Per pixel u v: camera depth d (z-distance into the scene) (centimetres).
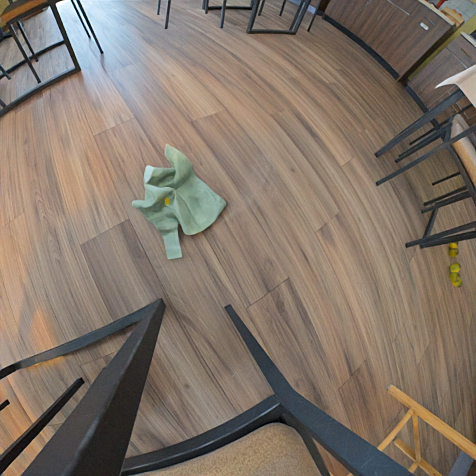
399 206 66.0
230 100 75.8
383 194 67.1
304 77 86.8
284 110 76.2
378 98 93.3
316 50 103.1
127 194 62.6
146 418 43.7
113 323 49.2
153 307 41.3
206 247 58.8
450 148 28.8
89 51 88.6
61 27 54.2
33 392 43.1
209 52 87.6
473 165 22.5
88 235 58.8
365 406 40.6
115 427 6.7
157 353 50.1
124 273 56.1
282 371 48.3
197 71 81.3
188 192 62.7
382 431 34.5
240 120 72.6
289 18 124.8
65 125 70.8
